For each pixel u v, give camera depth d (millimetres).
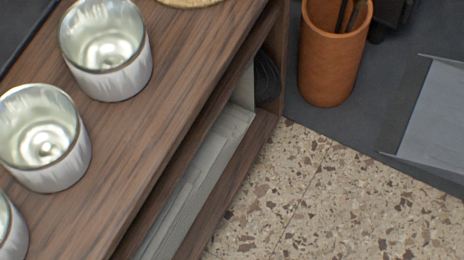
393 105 1721
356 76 1751
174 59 966
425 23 1800
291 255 1603
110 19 936
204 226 1464
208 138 1426
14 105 874
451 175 1630
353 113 1717
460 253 1597
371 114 1715
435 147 1678
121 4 908
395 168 1666
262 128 1538
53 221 889
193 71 959
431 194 1646
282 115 1720
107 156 918
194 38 976
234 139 1476
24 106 884
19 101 874
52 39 980
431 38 1784
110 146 923
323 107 1717
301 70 1639
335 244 1610
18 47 964
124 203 896
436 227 1619
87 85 908
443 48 1774
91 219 889
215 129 1484
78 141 848
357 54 1541
